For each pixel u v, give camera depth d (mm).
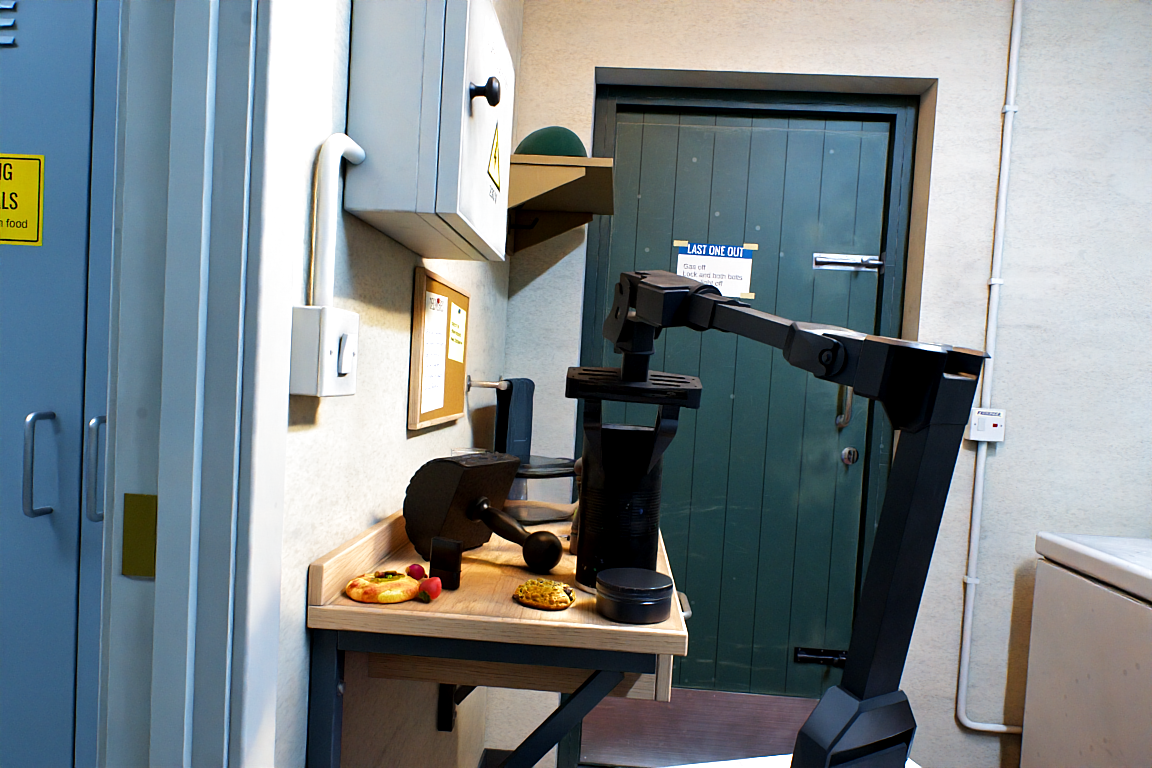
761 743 2198
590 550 883
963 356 514
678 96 2097
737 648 2191
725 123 2131
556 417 2036
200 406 609
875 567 523
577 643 769
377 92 806
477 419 1693
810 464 2158
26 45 1049
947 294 1969
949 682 2010
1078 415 1964
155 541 622
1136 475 1963
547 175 1514
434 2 799
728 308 655
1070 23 1925
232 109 603
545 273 2022
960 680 1992
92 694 1084
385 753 1113
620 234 2159
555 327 2026
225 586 620
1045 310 1958
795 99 2080
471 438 1636
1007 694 2004
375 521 1001
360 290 891
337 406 840
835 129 2116
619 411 2181
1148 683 1467
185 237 598
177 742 615
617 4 1982
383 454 1018
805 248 2134
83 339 1064
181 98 593
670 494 2183
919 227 2015
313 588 781
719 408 2165
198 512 616
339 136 748
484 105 920
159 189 609
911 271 2052
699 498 2179
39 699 1089
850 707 527
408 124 806
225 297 610
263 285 617
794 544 2170
